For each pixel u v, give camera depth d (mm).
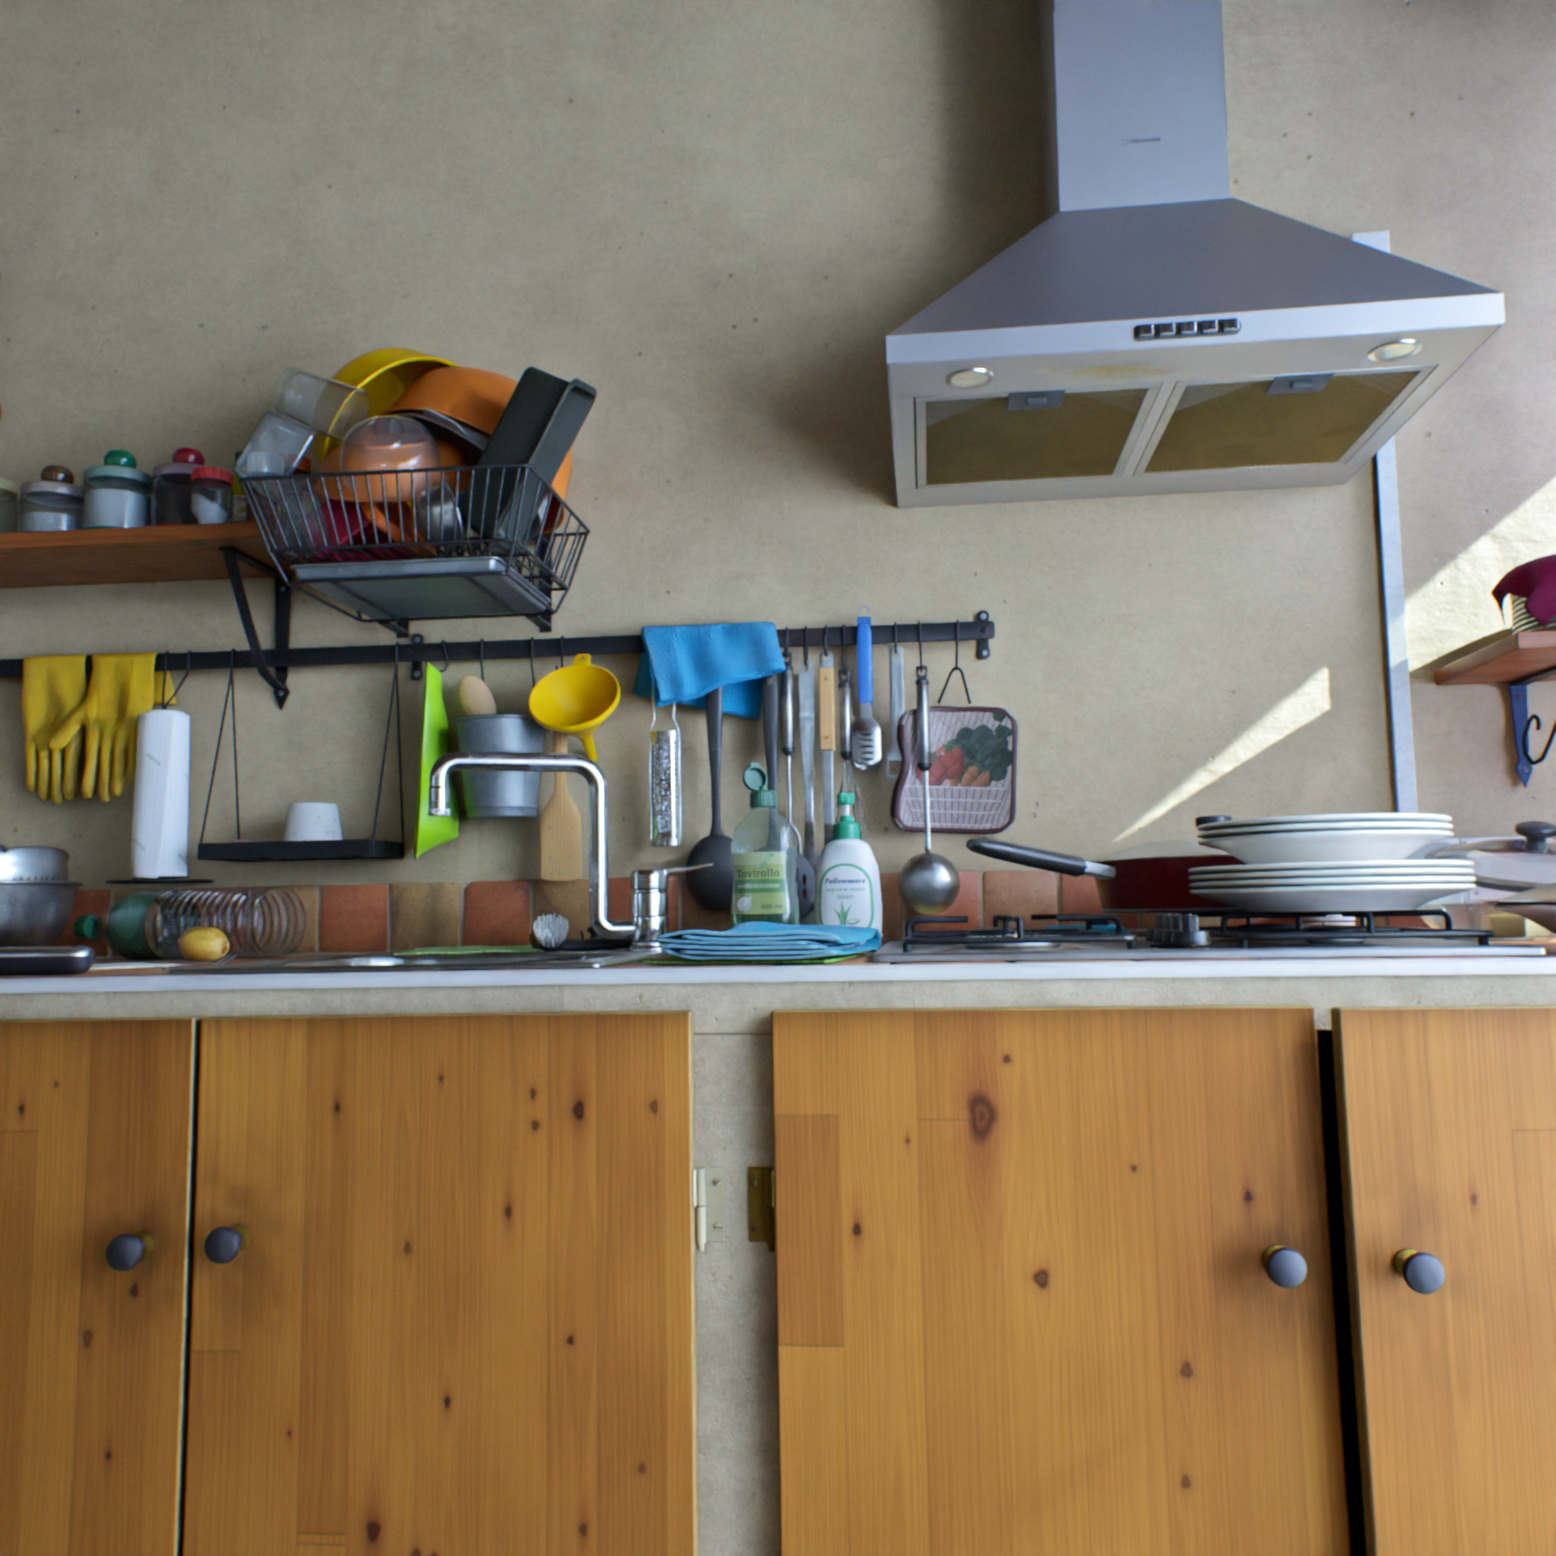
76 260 2054
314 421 1779
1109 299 1414
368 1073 1150
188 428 2006
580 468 1936
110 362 2031
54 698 1942
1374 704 1783
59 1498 1144
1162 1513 1048
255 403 1999
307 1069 1156
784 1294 1094
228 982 1189
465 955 1603
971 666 1846
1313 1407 1043
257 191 2032
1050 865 1485
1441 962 1083
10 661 1962
